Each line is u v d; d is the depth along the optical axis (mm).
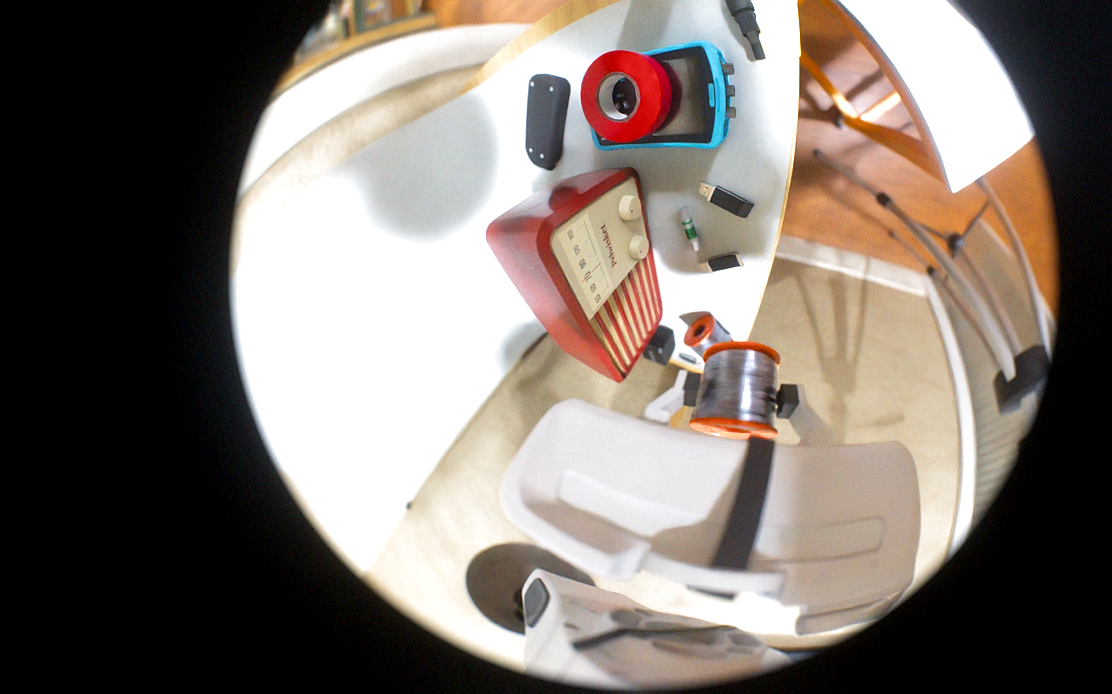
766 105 138
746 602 117
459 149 292
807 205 745
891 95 249
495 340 490
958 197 310
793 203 773
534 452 79
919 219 474
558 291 177
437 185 296
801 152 635
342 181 139
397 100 189
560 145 255
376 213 209
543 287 190
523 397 532
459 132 275
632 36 139
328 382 128
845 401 383
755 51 105
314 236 112
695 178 217
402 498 200
